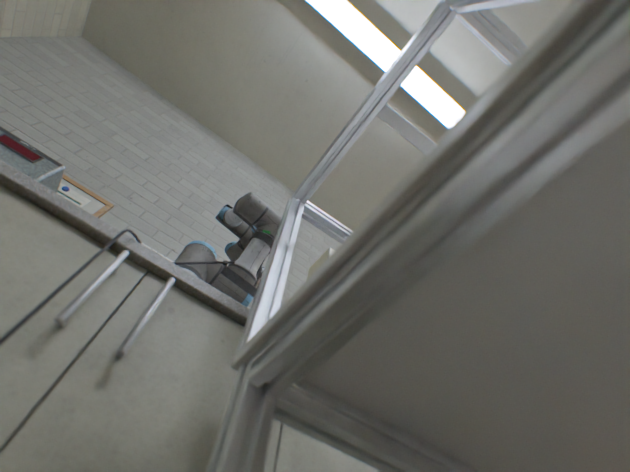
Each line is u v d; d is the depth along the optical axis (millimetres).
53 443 399
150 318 583
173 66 2530
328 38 2315
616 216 310
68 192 1465
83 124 1846
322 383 496
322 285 396
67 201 616
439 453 548
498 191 266
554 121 230
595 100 230
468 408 486
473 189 263
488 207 269
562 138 239
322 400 487
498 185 270
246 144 2786
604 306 365
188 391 538
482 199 277
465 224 280
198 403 535
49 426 407
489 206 268
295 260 2225
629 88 215
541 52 251
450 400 482
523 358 420
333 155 874
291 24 2297
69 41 2345
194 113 2700
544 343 403
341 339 370
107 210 1529
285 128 2678
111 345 514
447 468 546
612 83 224
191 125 2612
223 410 552
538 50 254
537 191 307
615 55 207
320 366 476
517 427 497
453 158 294
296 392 481
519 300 374
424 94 2326
